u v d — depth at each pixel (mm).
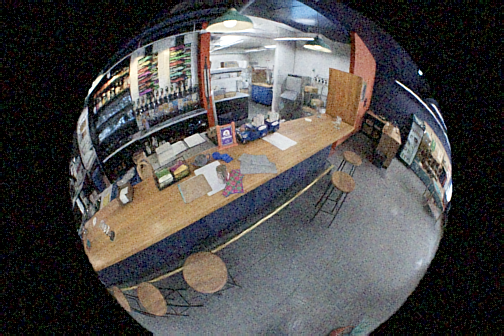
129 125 1840
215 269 797
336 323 740
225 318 923
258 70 5306
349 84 1529
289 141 1390
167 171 948
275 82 3790
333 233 1769
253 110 5190
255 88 5571
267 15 1518
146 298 446
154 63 1394
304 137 1477
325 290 1180
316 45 1021
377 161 2893
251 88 5748
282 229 1842
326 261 1475
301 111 2630
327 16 822
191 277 722
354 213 1997
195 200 842
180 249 1290
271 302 1126
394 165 3139
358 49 1553
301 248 1636
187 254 1428
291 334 745
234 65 3067
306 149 1302
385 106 3420
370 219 1881
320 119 1965
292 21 1757
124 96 1384
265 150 1257
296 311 1014
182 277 1235
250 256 1557
